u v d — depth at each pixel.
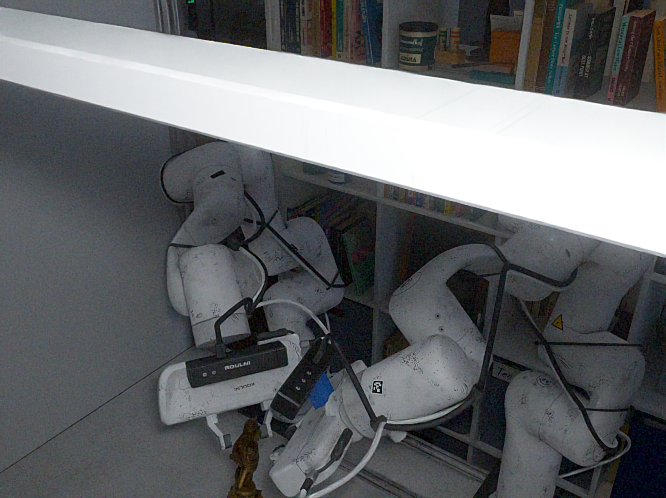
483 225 1.693
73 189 1.302
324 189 2.239
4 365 1.287
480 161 0.132
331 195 2.234
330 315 2.173
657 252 0.119
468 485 1.317
